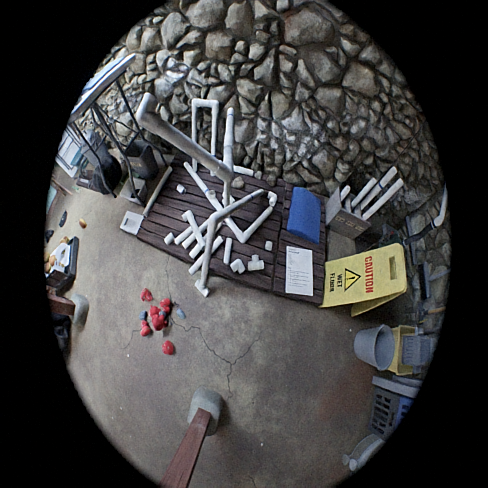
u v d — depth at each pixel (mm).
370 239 1203
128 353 816
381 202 799
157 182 1285
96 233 1089
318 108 786
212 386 813
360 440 650
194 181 1183
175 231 1034
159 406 729
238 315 966
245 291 1017
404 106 494
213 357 872
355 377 831
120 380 740
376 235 1223
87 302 865
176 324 920
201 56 711
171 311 944
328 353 897
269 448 685
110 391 693
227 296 1001
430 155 572
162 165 1358
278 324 957
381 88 525
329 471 586
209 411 670
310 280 968
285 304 1000
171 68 782
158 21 480
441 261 636
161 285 994
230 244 987
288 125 911
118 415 643
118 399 688
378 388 752
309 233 1038
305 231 1028
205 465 618
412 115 479
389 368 680
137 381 762
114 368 760
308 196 1128
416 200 922
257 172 1201
